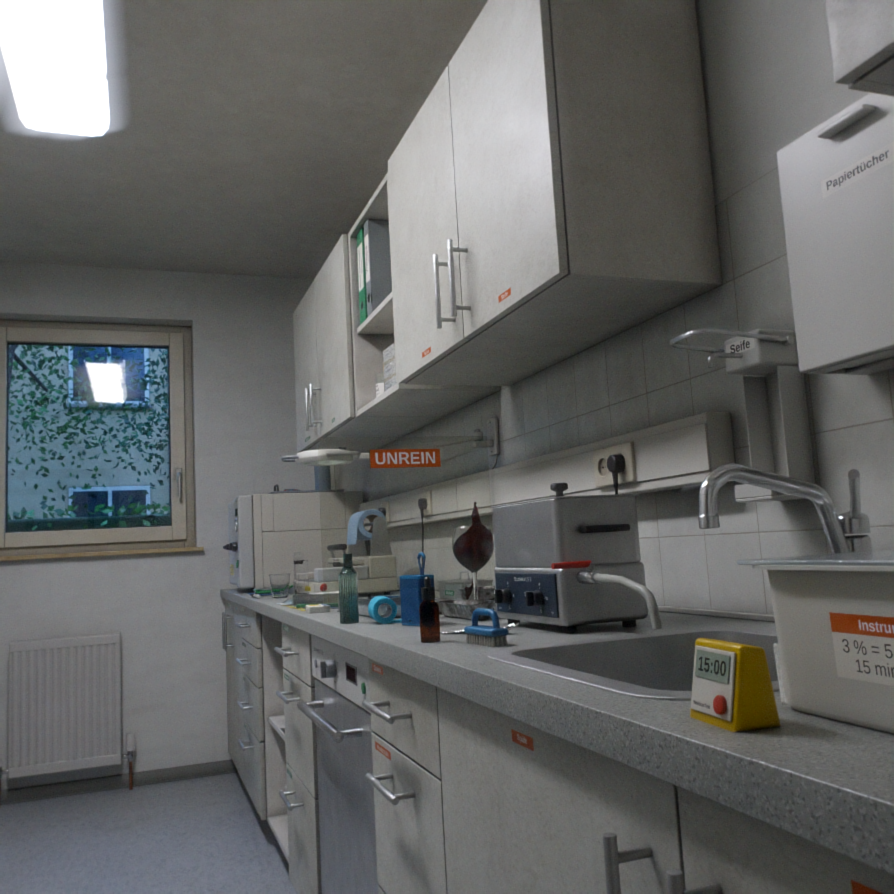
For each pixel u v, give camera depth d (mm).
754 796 578
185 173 3323
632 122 1518
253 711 3263
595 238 1458
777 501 1413
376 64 2648
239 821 3418
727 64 1537
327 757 2027
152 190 3459
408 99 2865
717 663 690
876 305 1069
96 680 3965
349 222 3908
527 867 967
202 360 4424
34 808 3762
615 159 1494
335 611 2246
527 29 1533
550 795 911
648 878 737
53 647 3920
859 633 646
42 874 2946
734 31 1518
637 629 1420
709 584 1583
